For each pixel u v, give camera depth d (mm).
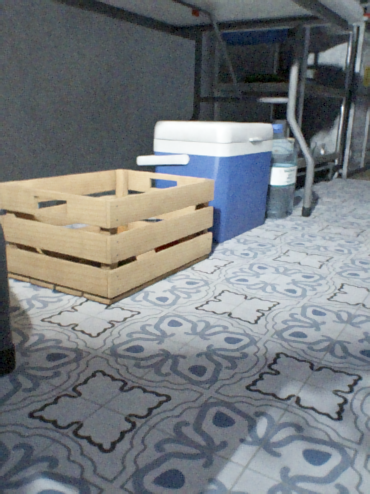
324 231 1598
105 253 899
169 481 496
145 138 2009
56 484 488
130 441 553
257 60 2812
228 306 944
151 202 979
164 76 2056
